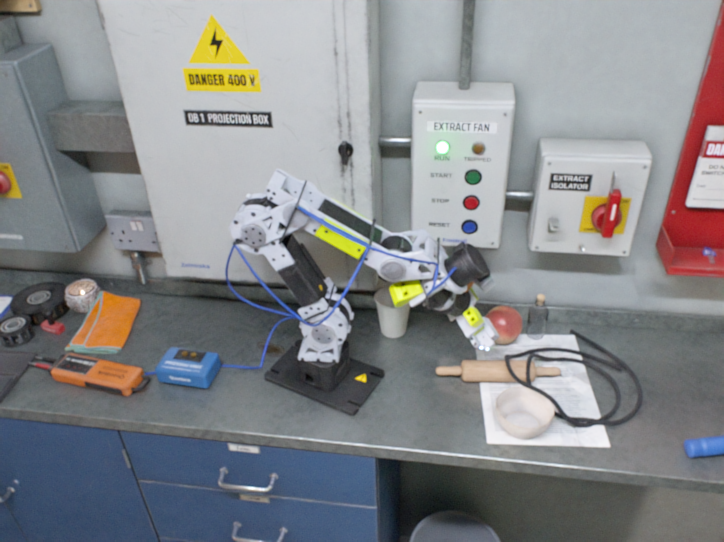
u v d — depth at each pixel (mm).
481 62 1098
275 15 979
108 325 1387
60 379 1260
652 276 1284
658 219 1212
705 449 1050
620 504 1693
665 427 1123
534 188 1171
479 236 1163
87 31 1179
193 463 1228
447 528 1721
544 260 1303
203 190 1182
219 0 980
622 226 1137
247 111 1077
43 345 1367
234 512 1301
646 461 1064
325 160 1107
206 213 1211
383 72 1135
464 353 1300
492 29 1064
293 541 1328
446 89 1087
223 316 1429
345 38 983
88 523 1418
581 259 1288
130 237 1396
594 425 1131
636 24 1025
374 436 1128
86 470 1300
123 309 1433
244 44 1013
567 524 1776
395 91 1151
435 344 1326
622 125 1121
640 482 1054
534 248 1193
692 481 1034
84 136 1204
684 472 1043
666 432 1113
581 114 1122
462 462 1096
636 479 1052
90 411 1202
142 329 1401
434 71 1119
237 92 1061
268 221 1027
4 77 1115
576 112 1121
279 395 1220
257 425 1159
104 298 1447
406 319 1330
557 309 1352
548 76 1093
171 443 1203
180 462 1233
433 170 1103
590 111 1116
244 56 1024
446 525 1714
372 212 1153
